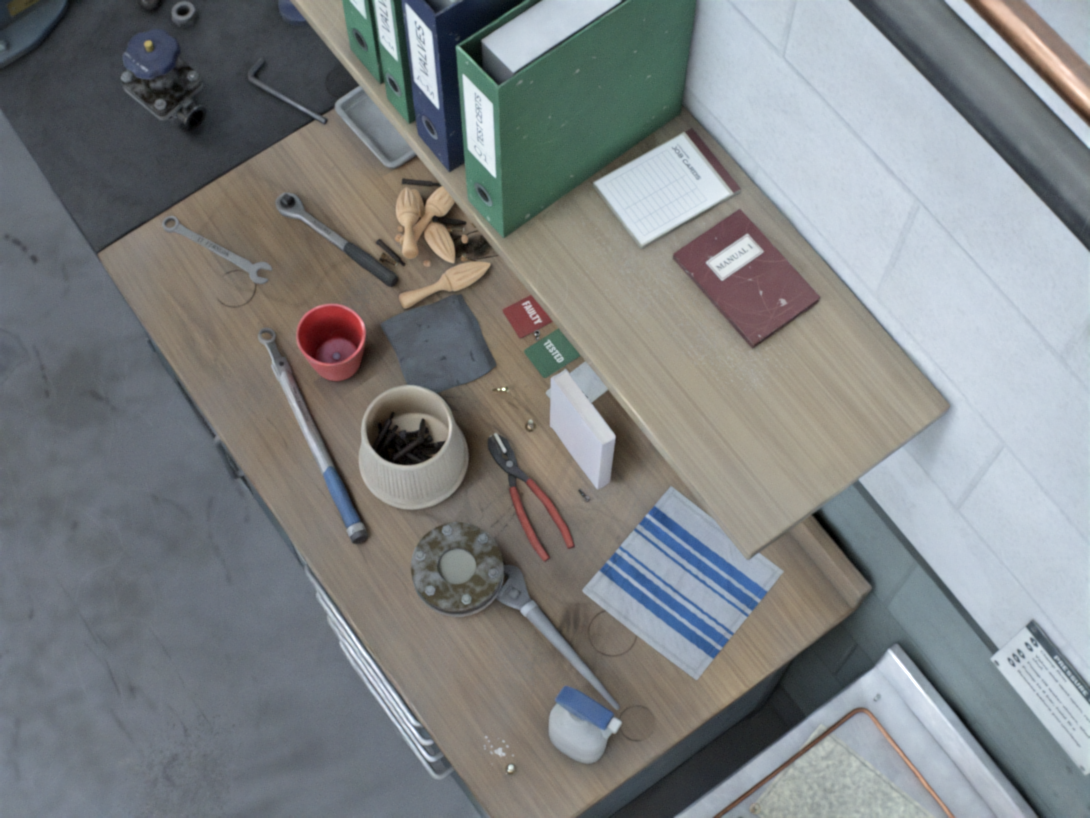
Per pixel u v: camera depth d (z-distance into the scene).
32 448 3.458
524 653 2.372
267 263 2.615
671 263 1.896
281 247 2.632
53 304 3.594
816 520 2.382
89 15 2.818
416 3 1.674
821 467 1.797
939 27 1.044
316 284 2.606
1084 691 1.939
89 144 2.711
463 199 1.928
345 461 2.488
